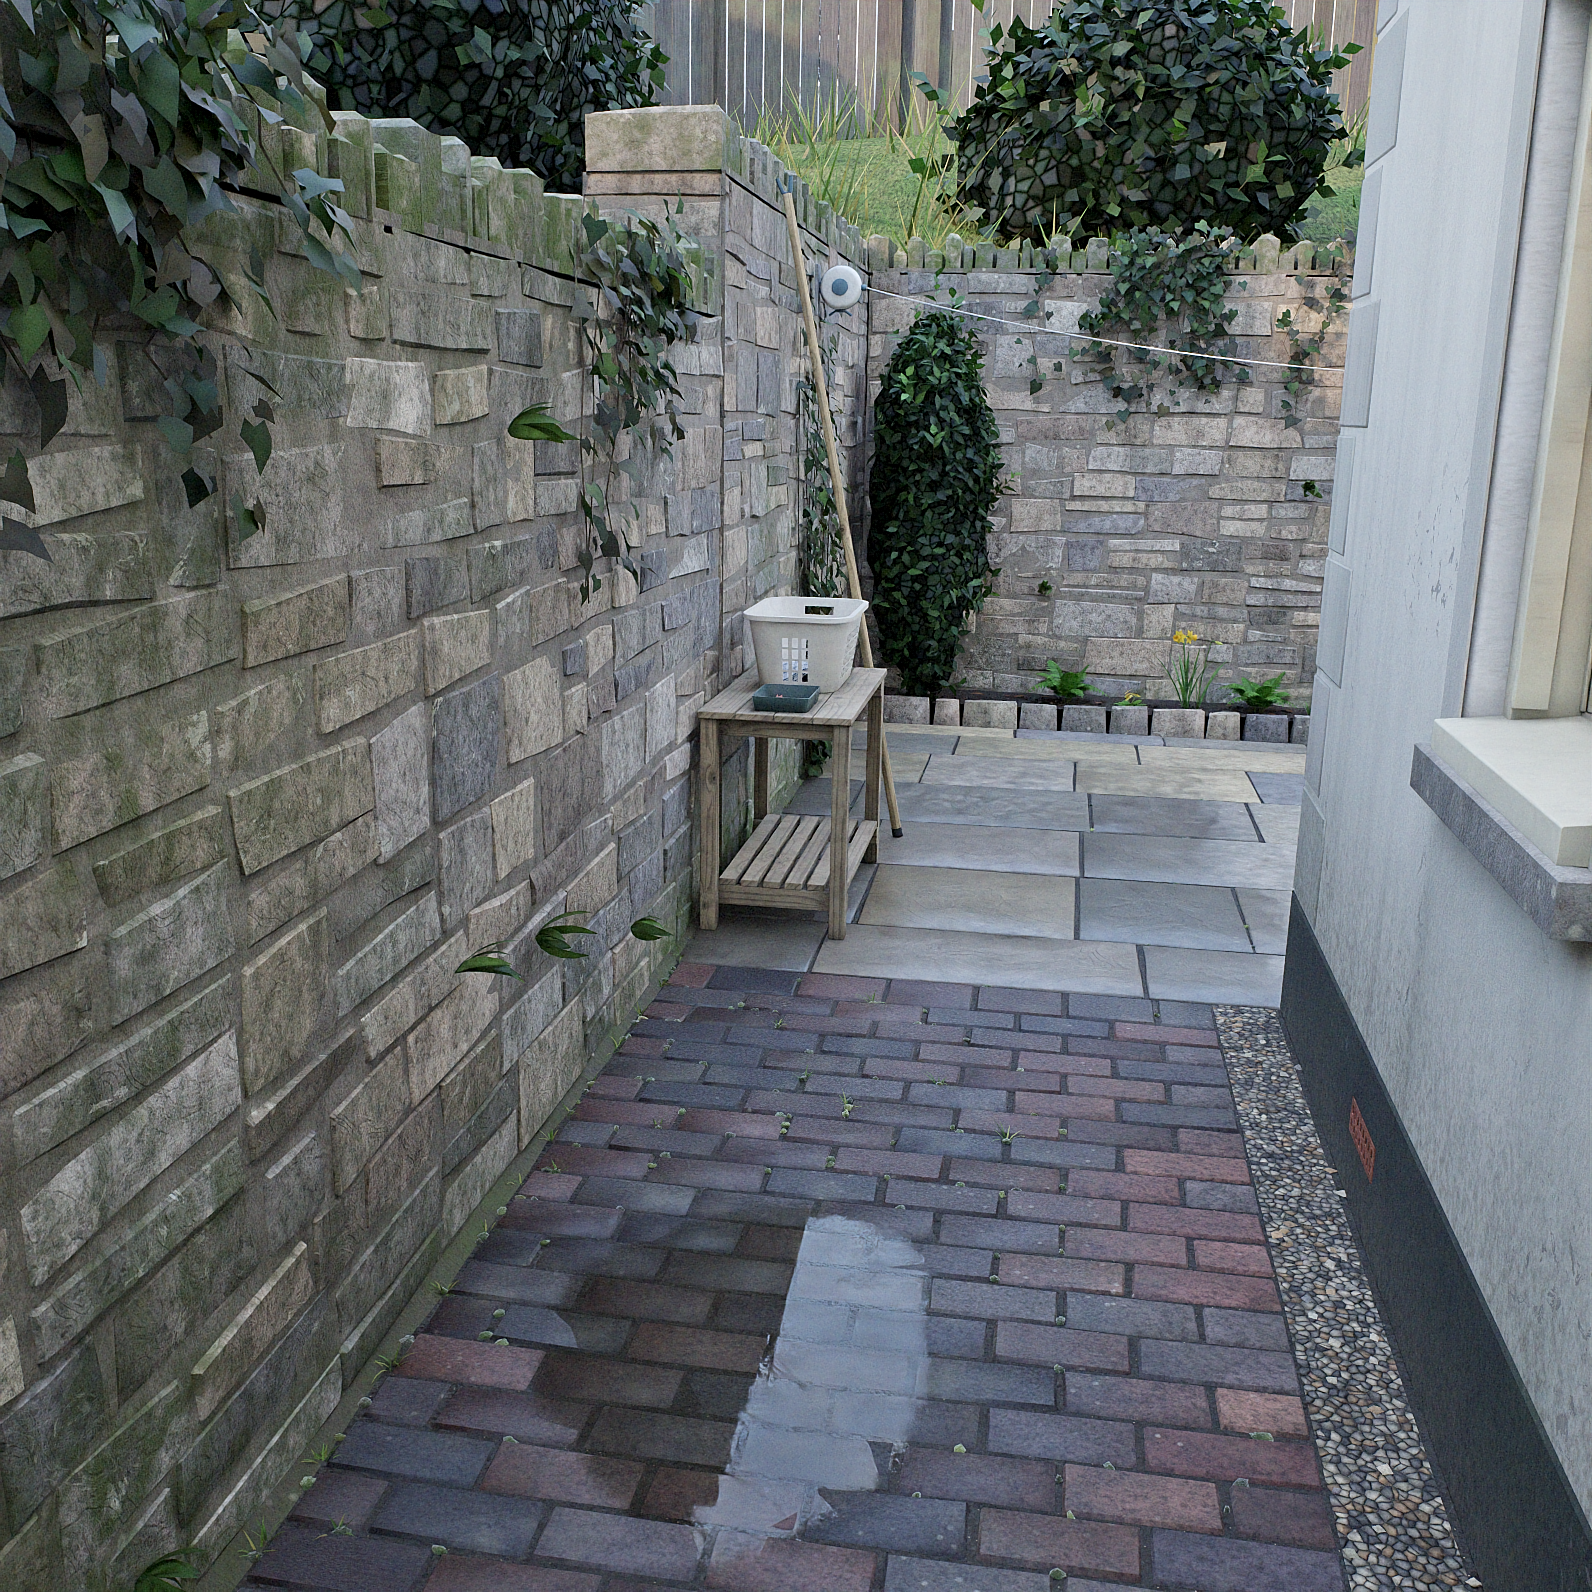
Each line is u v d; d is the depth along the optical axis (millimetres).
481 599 2549
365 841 2154
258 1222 1923
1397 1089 2498
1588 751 1981
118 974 1586
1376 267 3068
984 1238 2664
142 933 1625
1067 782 5950
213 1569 1849
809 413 5374
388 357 2146
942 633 6869
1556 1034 1752
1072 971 3939
